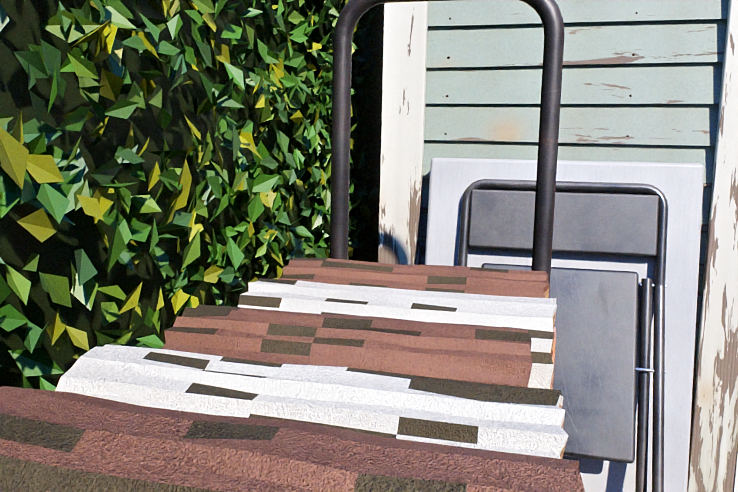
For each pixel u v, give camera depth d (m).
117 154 0.836
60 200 0.706
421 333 0.602
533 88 1.540
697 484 1.533
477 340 0.584
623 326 1.393
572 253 1.471
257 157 1.267
